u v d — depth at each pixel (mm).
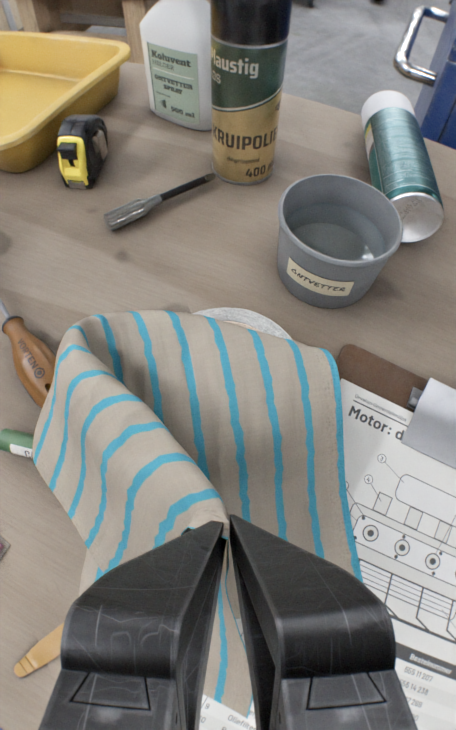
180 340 261
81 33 922
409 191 331
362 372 322
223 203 400
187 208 397
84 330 238
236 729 215
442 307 354
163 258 370
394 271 369
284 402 255
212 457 247
